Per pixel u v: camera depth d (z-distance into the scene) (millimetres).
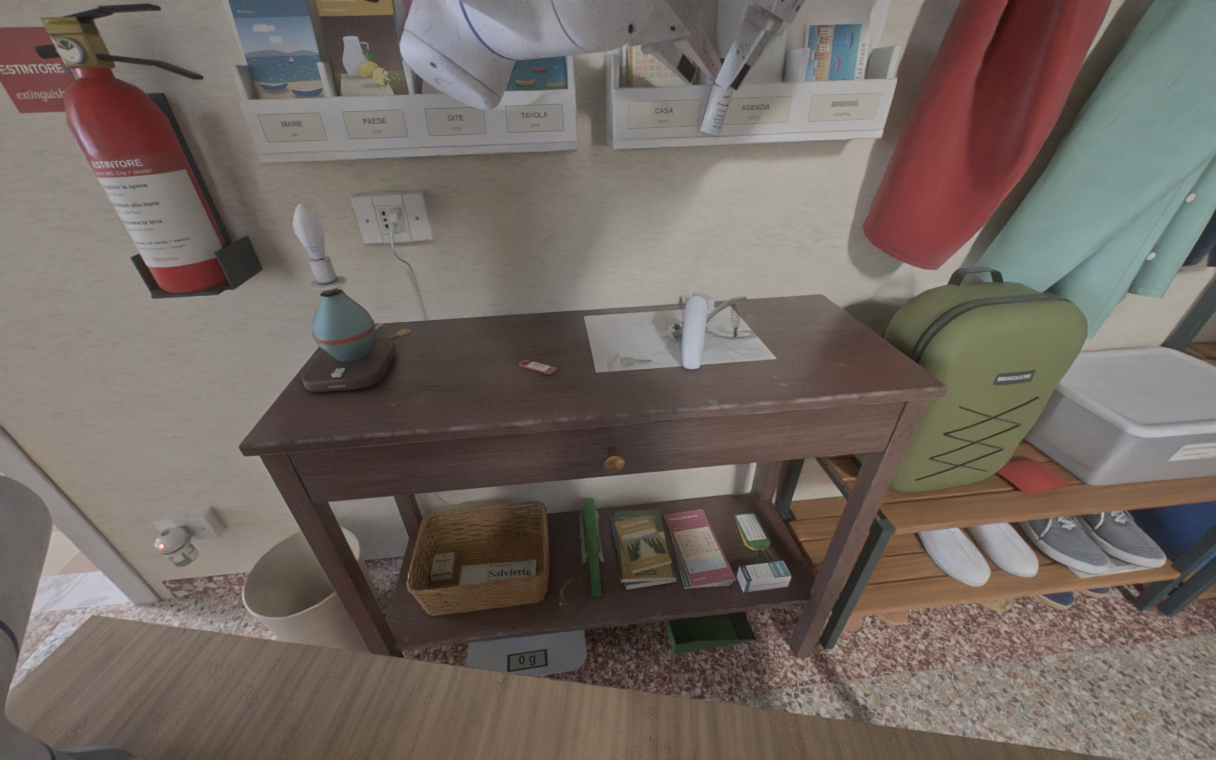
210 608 1267
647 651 1141
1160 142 716
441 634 972
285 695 478
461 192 796
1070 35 597
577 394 681
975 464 899
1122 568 1112
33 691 488
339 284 682
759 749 429
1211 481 965
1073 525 1139
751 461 731
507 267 876
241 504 1133
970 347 733
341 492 680
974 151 744
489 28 371
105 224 768
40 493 1041
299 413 660
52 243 776
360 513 1190
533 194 810
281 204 779
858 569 971
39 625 1239
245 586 1015
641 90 673
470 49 406
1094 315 851
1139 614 1185
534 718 455
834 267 945
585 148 778
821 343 790
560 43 336
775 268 933
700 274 924
